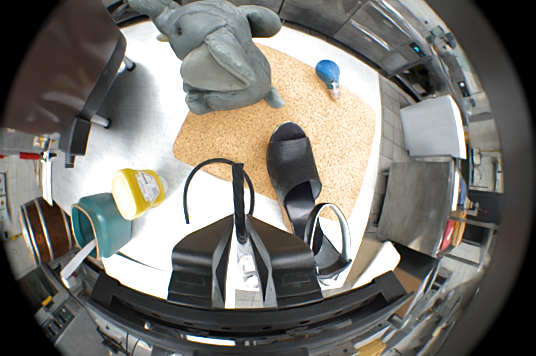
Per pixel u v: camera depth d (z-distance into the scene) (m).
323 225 0.376
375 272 0.893
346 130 0.375
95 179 0.264
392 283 0.053
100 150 0.266
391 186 1.290
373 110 0.394
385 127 1.490
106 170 0.274
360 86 0.390
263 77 0.242
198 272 0.060
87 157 0.253
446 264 1.774
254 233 0.101
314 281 0.062
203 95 0.270
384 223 1.270
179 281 0.054
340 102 0.371
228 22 0.127
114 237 0.210
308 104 0.355
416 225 0.890
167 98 0.302
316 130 0.360
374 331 0.876
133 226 0.294
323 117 0.363
